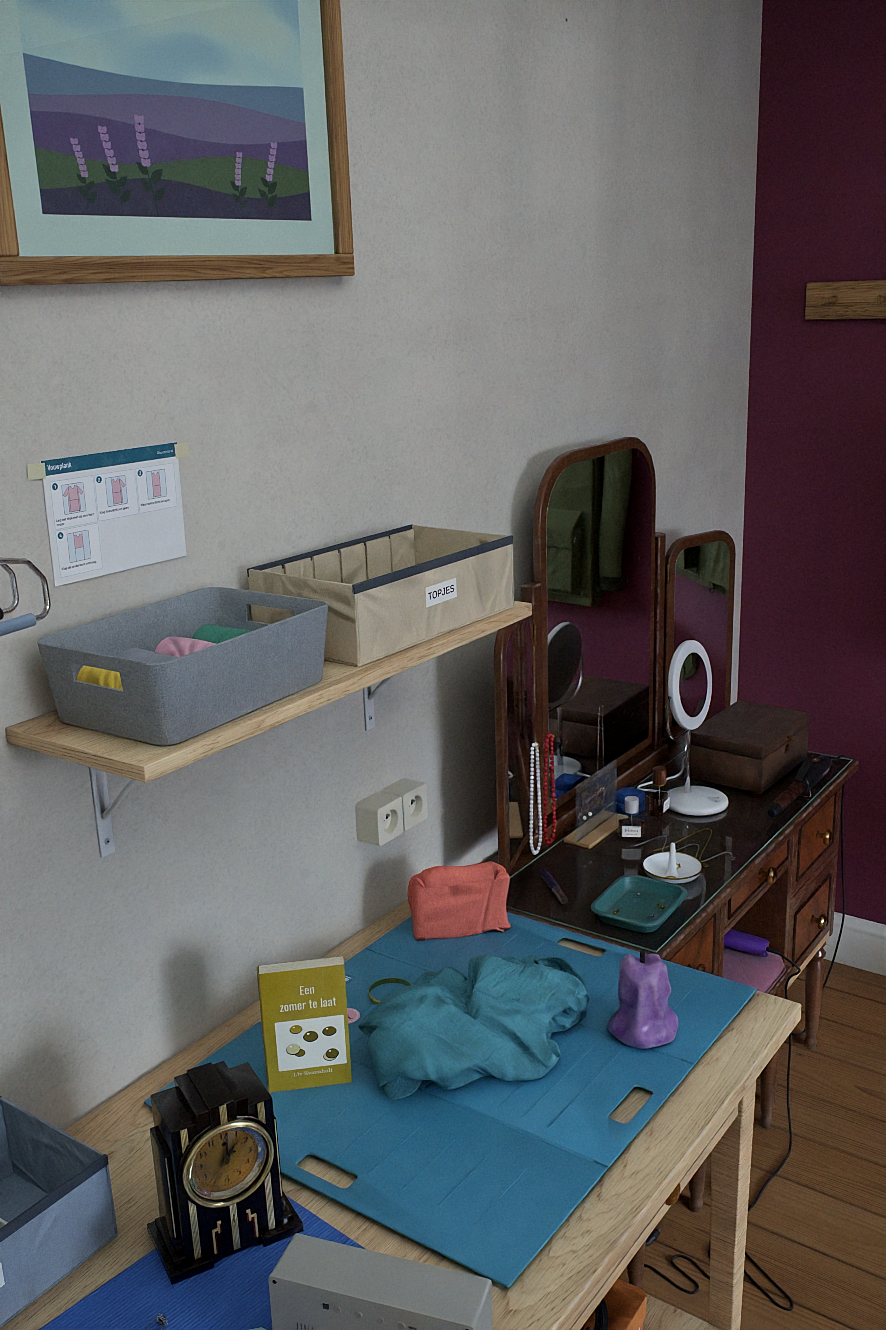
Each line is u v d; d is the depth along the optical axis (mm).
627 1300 1920
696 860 2266
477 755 2296
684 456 2836
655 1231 2404
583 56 2247
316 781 1924
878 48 2712
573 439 2416
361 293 1845
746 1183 1879
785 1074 2880
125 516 1541
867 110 2758
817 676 3172
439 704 2170
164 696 1336
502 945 1980
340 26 1695
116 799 1548
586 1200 1443
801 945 2705
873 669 3082
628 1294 1931
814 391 2988
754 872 2302
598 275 2403
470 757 2277
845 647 3109
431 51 1896
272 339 1708
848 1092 2809
